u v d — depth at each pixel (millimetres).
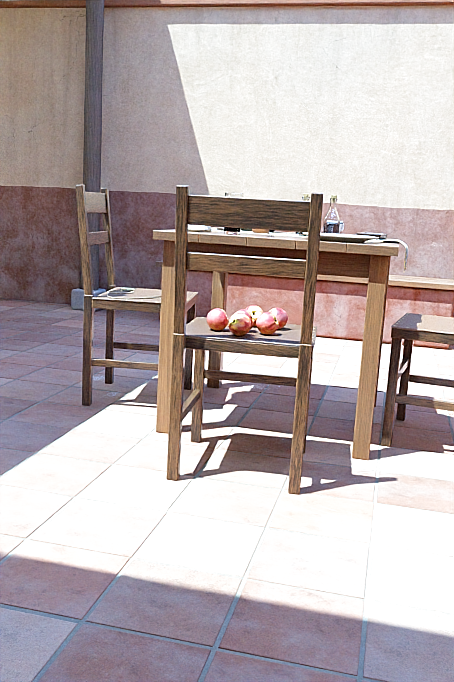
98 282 5486
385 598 1589
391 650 1399
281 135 5090
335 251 2351
